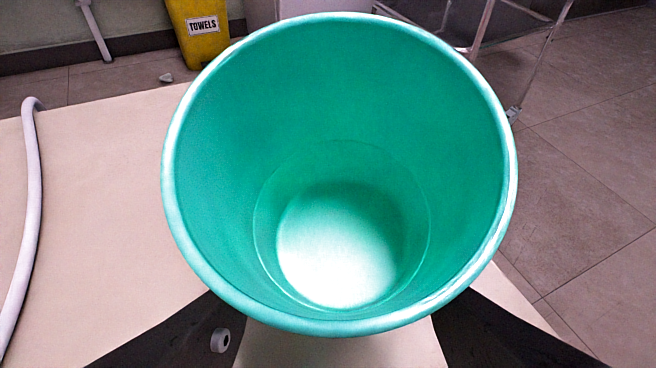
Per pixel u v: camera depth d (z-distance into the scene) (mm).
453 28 1161
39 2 1508
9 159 254
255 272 105
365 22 88
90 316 181
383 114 120
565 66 1999
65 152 262
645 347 919
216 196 96
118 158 261
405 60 94
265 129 115
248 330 181
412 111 109
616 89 1853
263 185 135
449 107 94
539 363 68
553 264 1082
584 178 1360
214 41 1679
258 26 1748
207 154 91
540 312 973
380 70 102
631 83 1910
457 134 95
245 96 97
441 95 94
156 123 291
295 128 126
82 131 280
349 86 111
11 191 234
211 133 91
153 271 200
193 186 82
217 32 1655
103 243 211
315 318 65
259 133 114
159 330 82
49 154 260
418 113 108
